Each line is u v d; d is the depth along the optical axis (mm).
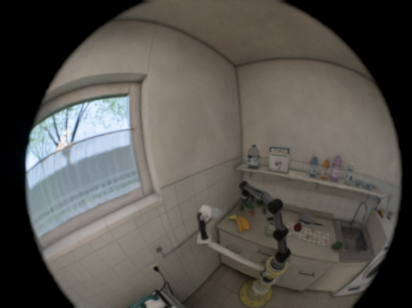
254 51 640
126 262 423
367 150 380
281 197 1233
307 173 937
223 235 1165
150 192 652
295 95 776
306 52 367
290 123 930
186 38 420
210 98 793
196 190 837
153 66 378
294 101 811
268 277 654
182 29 329
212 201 1026
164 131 563
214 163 975
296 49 398
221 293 1007
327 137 719
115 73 245
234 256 514
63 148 176
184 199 754
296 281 715
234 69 995
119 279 357
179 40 394
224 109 967
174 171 667
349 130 508
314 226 847
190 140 725
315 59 392
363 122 325
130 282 415
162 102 506
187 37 420
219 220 1191
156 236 599
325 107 619
